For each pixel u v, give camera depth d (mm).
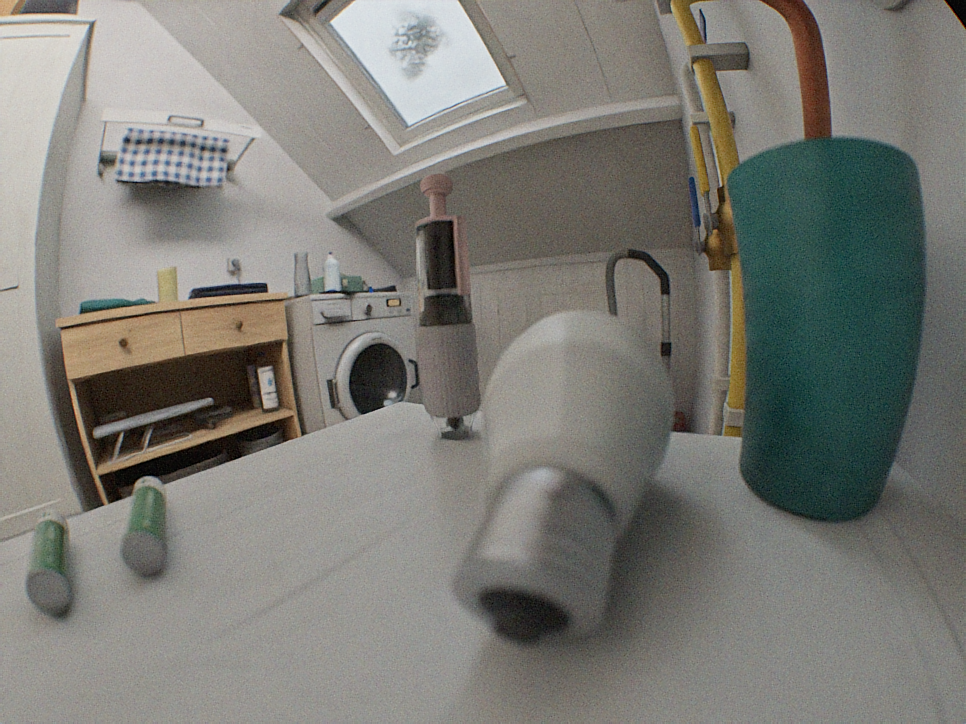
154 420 874
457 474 129
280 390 1384
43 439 487
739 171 70
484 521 57
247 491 116
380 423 200
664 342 1189
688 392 1569
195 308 953
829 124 70
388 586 71
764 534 66
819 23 50
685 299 1492
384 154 1485
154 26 659
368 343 1456
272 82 1122
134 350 777
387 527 96
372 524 97
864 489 51
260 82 1119
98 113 650
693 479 103
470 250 2006
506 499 58
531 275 1947
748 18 121
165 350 872
